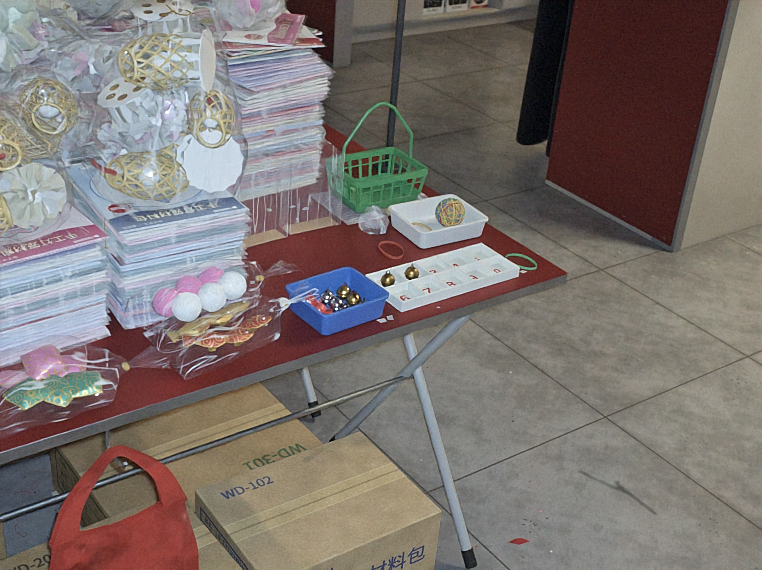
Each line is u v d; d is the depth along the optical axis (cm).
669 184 366.5
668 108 359.2
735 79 349.3
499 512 248.7
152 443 236.0
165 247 166.1
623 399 292.6
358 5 544.2
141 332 168.1
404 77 516.8
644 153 372.3
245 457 234.2
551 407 286.8
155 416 244.5
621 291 346.0
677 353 315.4
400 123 462.7
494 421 279.5
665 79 357.3
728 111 355.0
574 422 281.7
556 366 304.5
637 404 291.0
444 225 206.6
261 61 204.5
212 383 157.5
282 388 285.3
